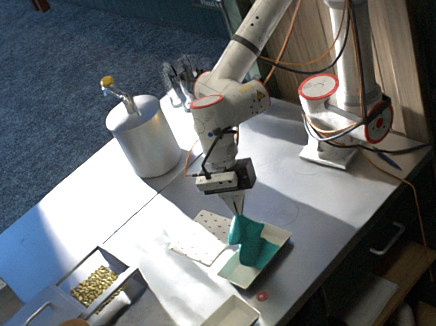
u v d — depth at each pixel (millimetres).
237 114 1532
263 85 1579
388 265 2220
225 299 1738
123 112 2158
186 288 1809
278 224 1874
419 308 2459
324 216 1840
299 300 1670
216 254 1866
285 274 1735
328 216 1835
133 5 5200
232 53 1636
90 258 2022
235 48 1637
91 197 2244
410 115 1907
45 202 2307
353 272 1812
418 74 1782
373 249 1830
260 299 1698
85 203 2230
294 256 1770
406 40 1730
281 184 1990
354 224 1784
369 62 1700
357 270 1823
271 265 1772
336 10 1625
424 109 1854
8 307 1980
